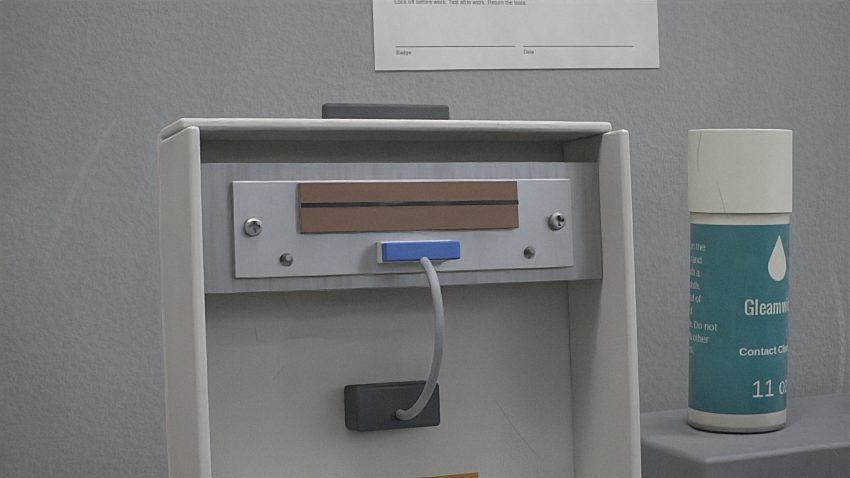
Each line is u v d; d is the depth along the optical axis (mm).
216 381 613
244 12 889
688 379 940
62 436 854
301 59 904
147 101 867
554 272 639
